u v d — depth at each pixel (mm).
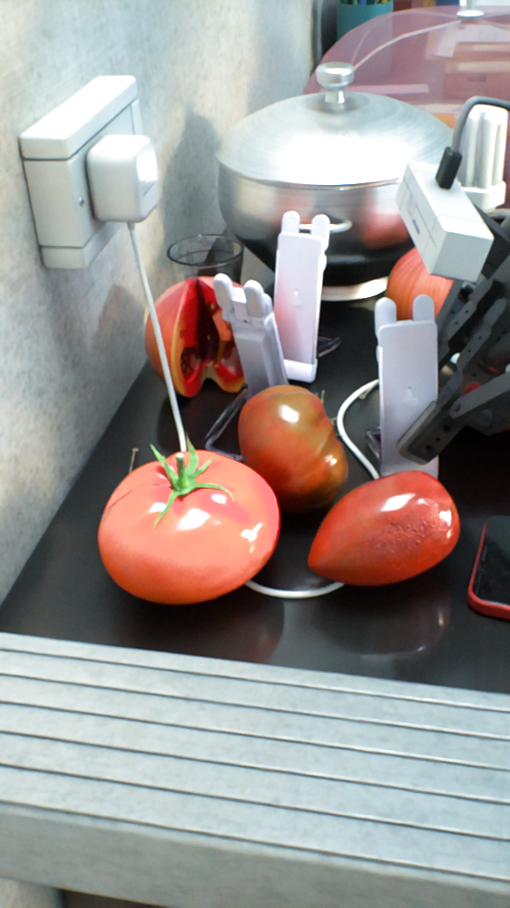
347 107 720
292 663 458
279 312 660
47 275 542
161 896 209
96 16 583
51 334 554
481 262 442
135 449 616
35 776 218
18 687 249
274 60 1119
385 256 726
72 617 492
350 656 460
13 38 480
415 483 476
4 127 478
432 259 441
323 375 681
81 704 240
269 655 463
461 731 230
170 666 256
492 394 480
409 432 540
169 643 473
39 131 493
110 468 599
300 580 506
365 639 469
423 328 525
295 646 467
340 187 679
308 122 709
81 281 592
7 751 224
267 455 515
